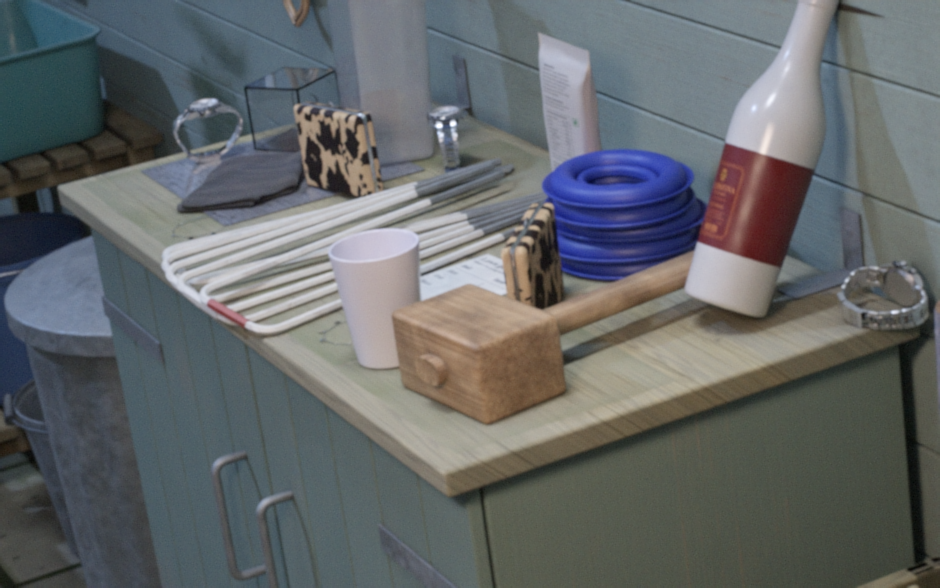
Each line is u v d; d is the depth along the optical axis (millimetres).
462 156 2642
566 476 1952
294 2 3251
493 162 2521
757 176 2030
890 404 2088
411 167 2622
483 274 2277
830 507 2087
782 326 2061
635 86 2436
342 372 2096
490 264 2300
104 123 3949
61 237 4164
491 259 2313
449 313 1998
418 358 1984
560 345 1971
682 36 2321
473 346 1926
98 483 3142
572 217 2215
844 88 2090
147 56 3933
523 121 2698
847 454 2081
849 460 2083
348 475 2162
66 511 3681
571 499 1960
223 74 3607
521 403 1960
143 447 2809
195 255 2446
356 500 2161
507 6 2655
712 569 2046
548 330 1959
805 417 2049
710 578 2047
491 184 2535
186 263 2354
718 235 2044
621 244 2206
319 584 2332
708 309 2120
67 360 3075
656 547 2012
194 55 3709
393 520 2085
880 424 2089
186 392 2575
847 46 2068
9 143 3850
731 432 2017
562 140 2335
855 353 2030
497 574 1946
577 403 1965
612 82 2479
